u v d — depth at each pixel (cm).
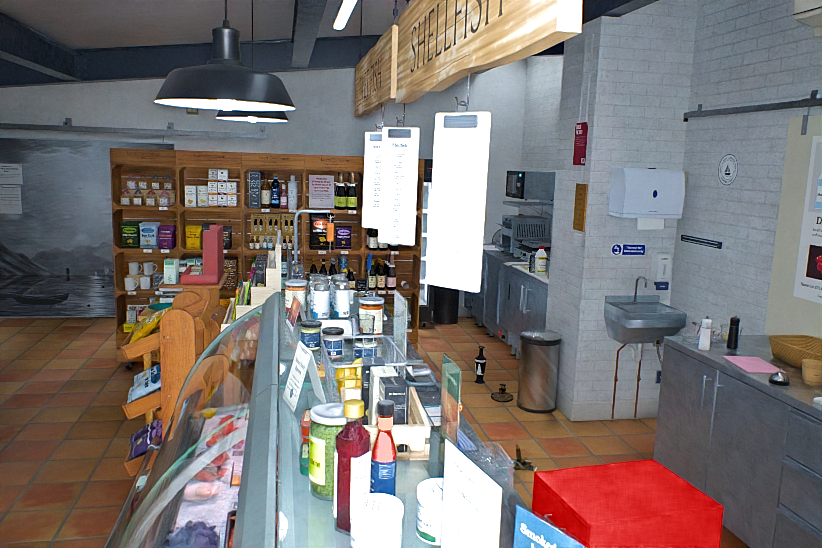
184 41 572.9
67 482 381.7
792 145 371.6
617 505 232.9
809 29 366.5
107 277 748.6
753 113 409.8
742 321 418.9
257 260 332.3
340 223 617.5
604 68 460.1
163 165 551.9
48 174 721.1
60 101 719.1
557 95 700.9
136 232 560.7
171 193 577.5
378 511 101.5
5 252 725.7
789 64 380.9
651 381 505.3
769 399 303.6
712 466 343.4
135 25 492.8
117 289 561.0
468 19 115.1
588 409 498.7
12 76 570.2
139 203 556.2
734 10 427.3
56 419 469.3
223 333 297.4
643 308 482.8
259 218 595.7
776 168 390.6
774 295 384.8
